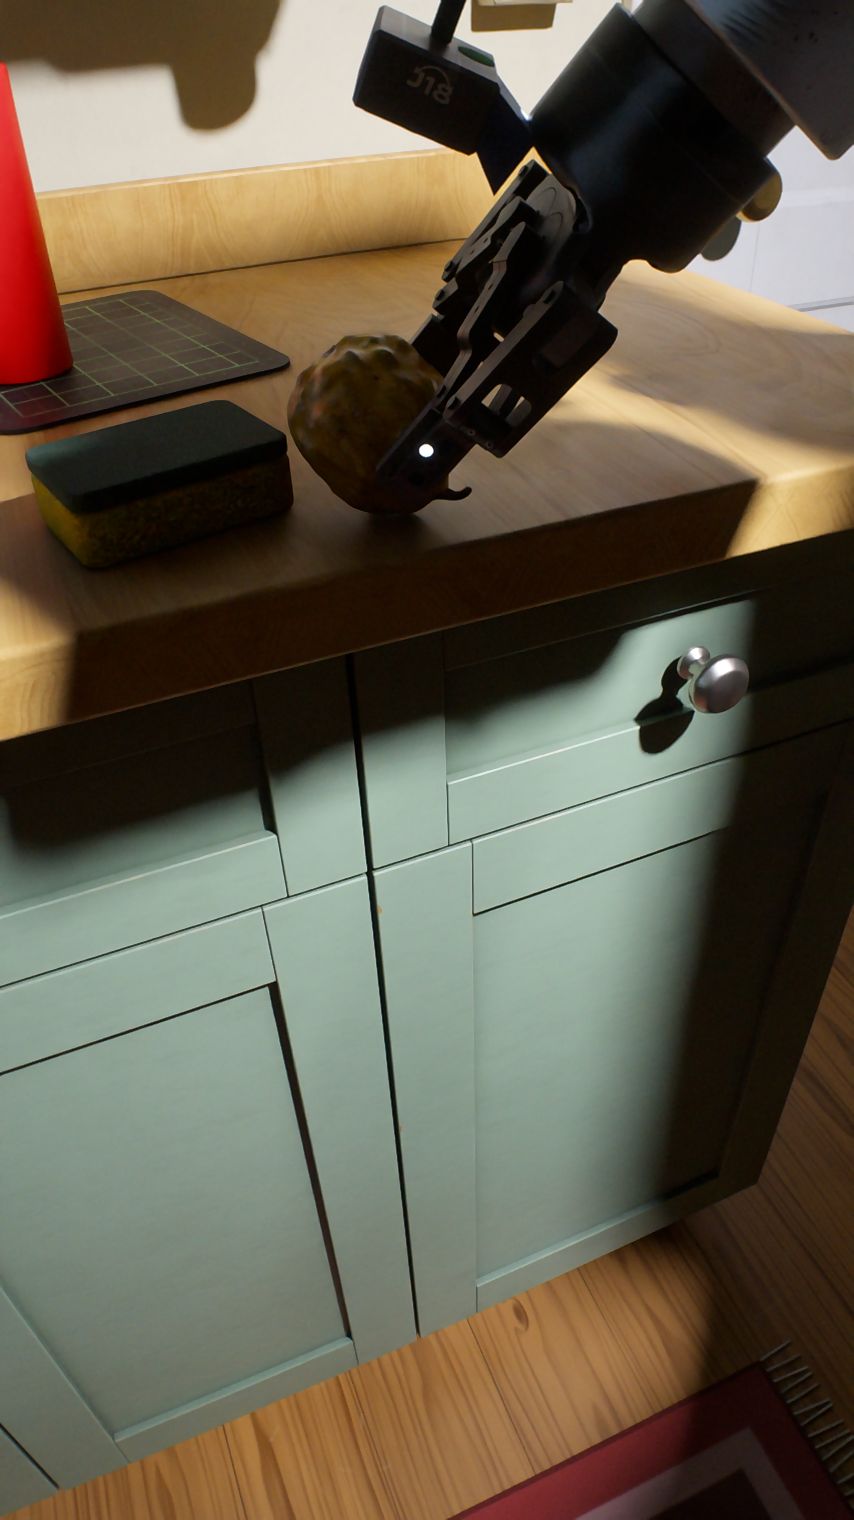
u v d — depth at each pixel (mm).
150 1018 535
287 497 426
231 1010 566
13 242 531
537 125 321
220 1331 777
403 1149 710
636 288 703
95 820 457
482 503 430
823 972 809
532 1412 954
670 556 445
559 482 445
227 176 747
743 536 456
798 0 264
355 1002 594
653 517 429
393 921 566
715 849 662
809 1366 975
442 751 507
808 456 460
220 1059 587
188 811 475
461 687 497
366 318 662
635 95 297
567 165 314
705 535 446
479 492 439
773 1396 951
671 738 570
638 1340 1003
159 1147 612
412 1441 938
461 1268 863
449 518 420
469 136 314
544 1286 1050
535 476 451
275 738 462
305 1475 917
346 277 754
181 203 746
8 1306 636
